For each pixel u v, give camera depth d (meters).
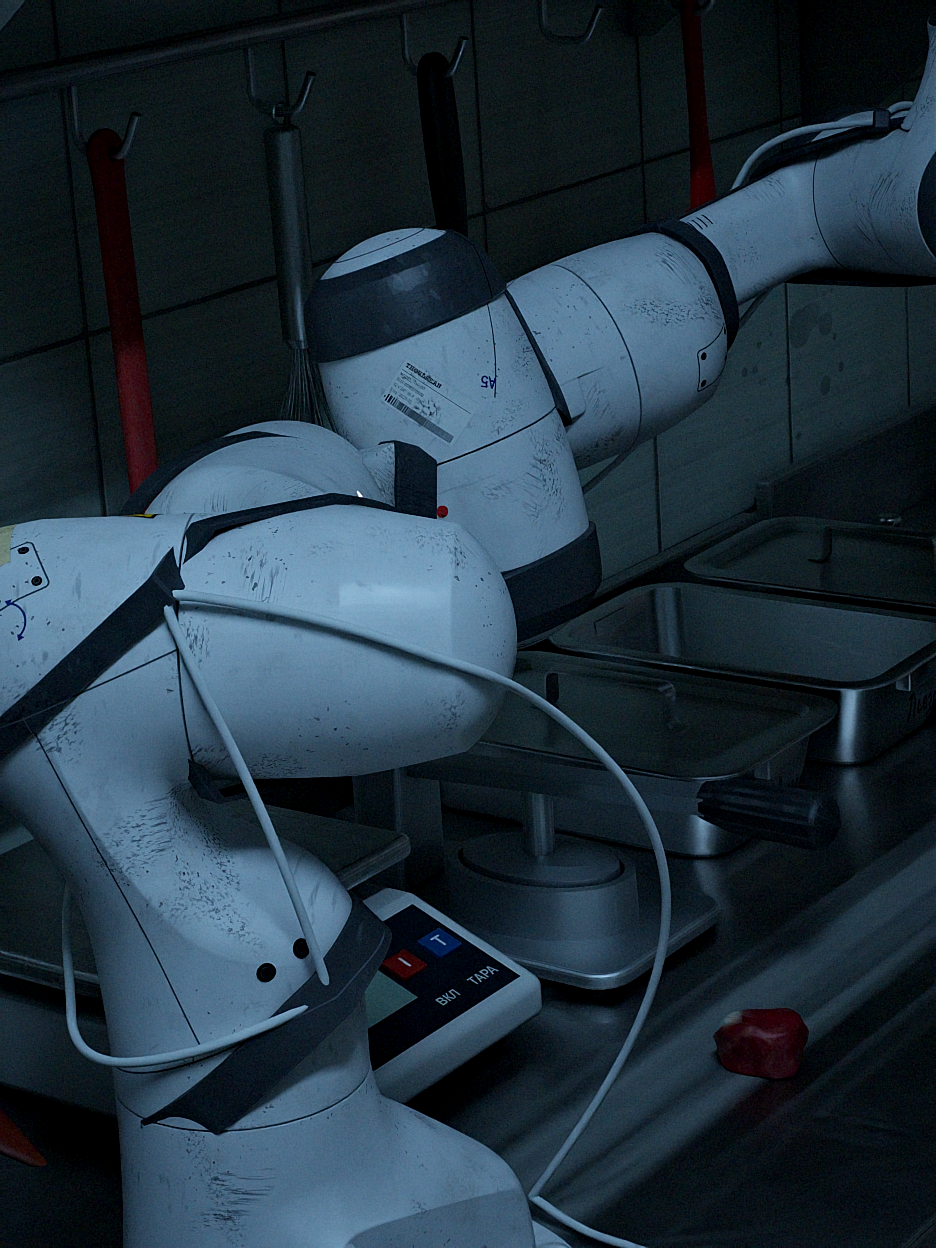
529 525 1.510
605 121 2.194
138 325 1.711
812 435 2.498
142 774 1.223
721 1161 1.508
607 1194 1.483
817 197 1.804
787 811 1.643
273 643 1.197
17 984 1.594
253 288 1.901
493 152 2.088
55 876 1.654
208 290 1.867
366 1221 1.290
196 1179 1.271
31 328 1.747
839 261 1.823
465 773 1.773
